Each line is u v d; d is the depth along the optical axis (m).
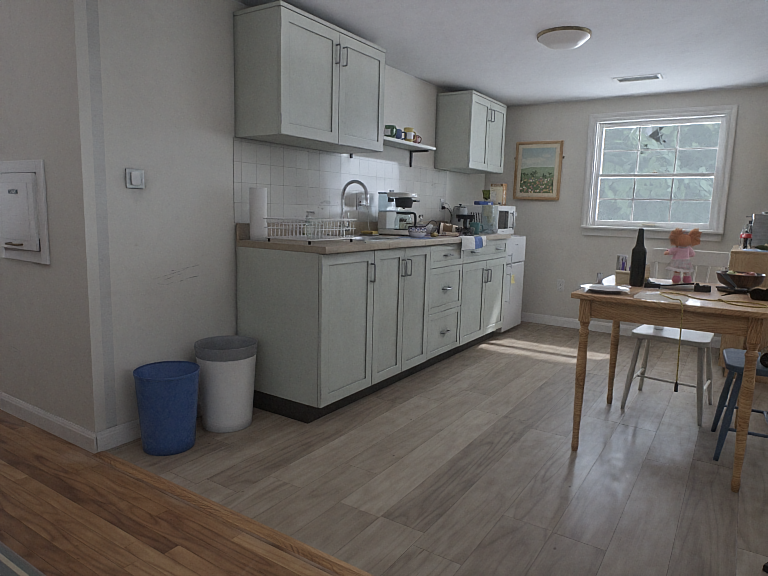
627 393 3.137
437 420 2.899
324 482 2.216
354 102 3.194
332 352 2.798
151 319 2.592
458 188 5.183
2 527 1.858
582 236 5.200
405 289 3.335
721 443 2.494
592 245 5.160
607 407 3.163
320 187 3.510
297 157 3.305
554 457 2.499
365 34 3.306
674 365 4.088
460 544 1.830
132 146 2.427
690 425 2.925
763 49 3.397
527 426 2.851
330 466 2.354
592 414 3.046
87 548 1.758
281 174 3.207
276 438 2.622
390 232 3.896
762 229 3.975
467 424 2.856
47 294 2.520
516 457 2.488
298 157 3.312
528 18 2.959
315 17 2.836
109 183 2.357
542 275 5.448
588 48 3.468
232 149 2.893
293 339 2.801
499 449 2.567
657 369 3.970
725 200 4.534
